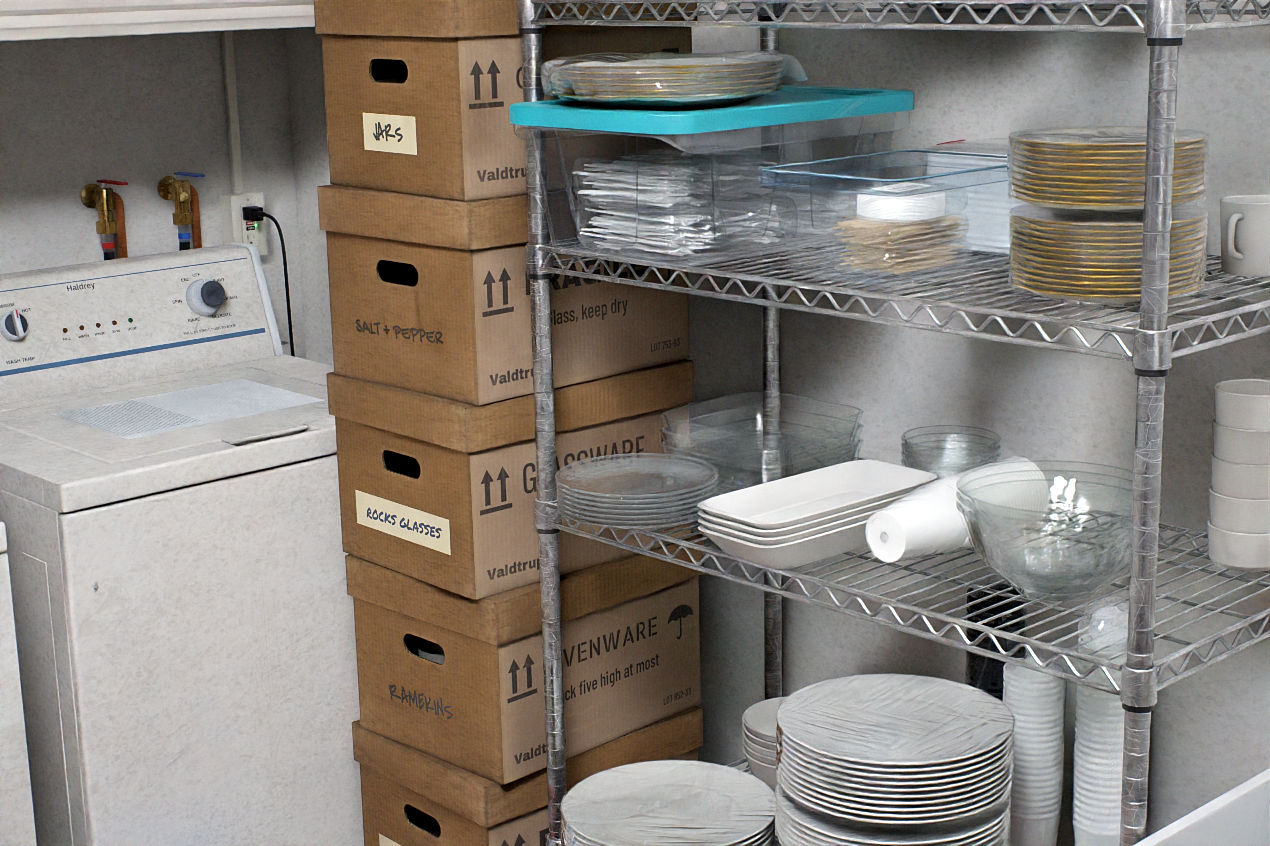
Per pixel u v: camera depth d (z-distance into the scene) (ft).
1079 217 6.544
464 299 8.021
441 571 8.435
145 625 8.747
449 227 7.975
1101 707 7.626
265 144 11.915
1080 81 7.812
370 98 8.286
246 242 11.770
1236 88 7.317
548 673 8.348
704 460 8.833
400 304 8.341
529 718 8.532
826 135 8.845
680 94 7.115
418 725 8.837
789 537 7.086
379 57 8.188
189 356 10.656
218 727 9.100
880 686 7.745
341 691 9.560
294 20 9.966
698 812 8.061
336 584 9.439
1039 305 8.147
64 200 11.070
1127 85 7.657
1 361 9.962
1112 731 7.638
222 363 10.790
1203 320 6.046
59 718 8.755
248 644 9.143
